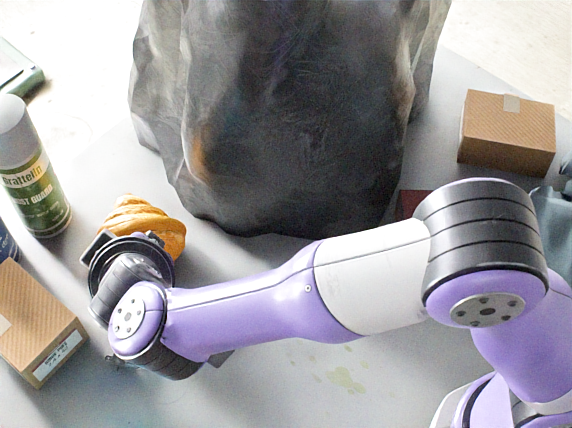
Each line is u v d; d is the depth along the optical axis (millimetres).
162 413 717
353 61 660
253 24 574
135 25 2215
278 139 686
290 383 735
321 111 681
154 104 808
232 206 788
